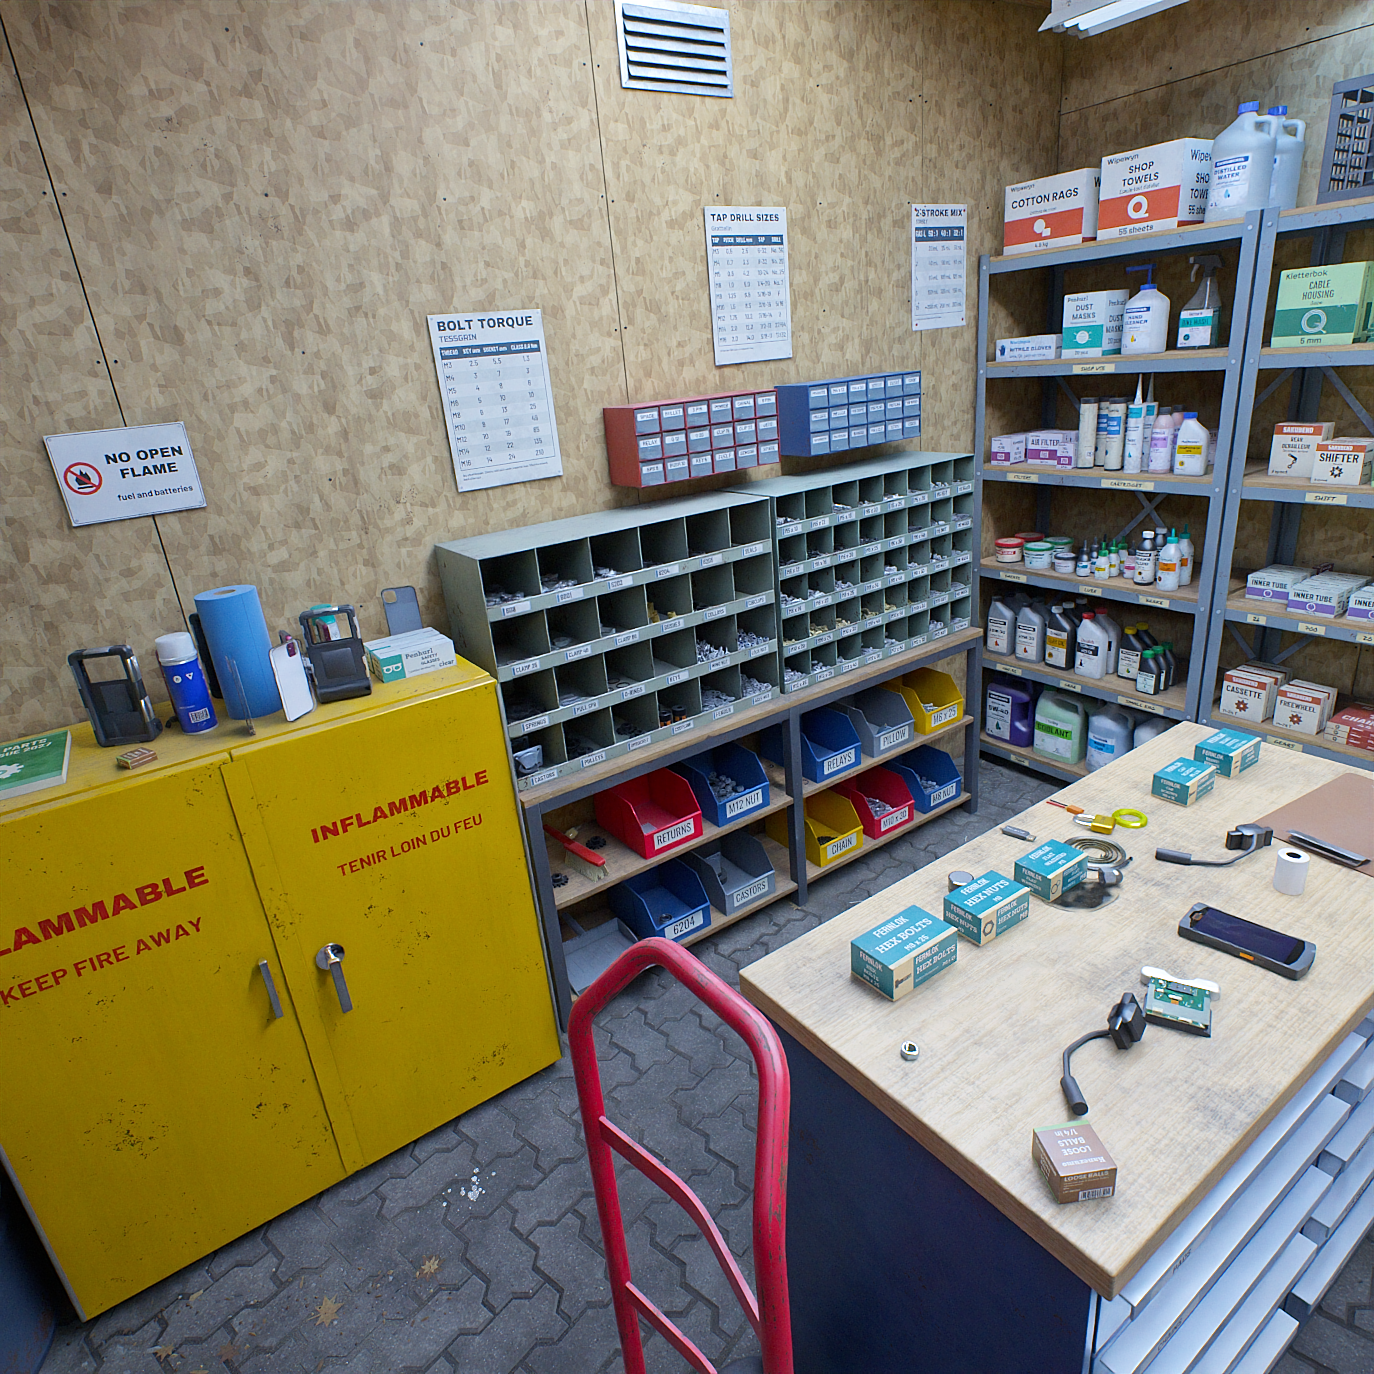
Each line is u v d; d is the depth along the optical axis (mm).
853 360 2916
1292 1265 1259
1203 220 2705
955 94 2888
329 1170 1997
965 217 3048
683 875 2778
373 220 1991
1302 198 2680
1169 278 3047
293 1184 1953
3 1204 1719
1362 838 1424
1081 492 3530
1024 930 1287
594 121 2225
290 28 1816
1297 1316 1462
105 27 1652
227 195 1823
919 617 3043
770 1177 696
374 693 1908
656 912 2795
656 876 2920
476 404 2219
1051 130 3191
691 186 2424
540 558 2426
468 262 2133
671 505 2491
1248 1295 1117
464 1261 1861
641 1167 942
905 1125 1023
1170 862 1413
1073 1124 925
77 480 1788
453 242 2102
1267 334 2853
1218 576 2746
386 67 1932
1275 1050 1043
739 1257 1814
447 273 2111
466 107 2045
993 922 1265
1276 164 2546
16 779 1588
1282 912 1275
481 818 2000
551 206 2215
